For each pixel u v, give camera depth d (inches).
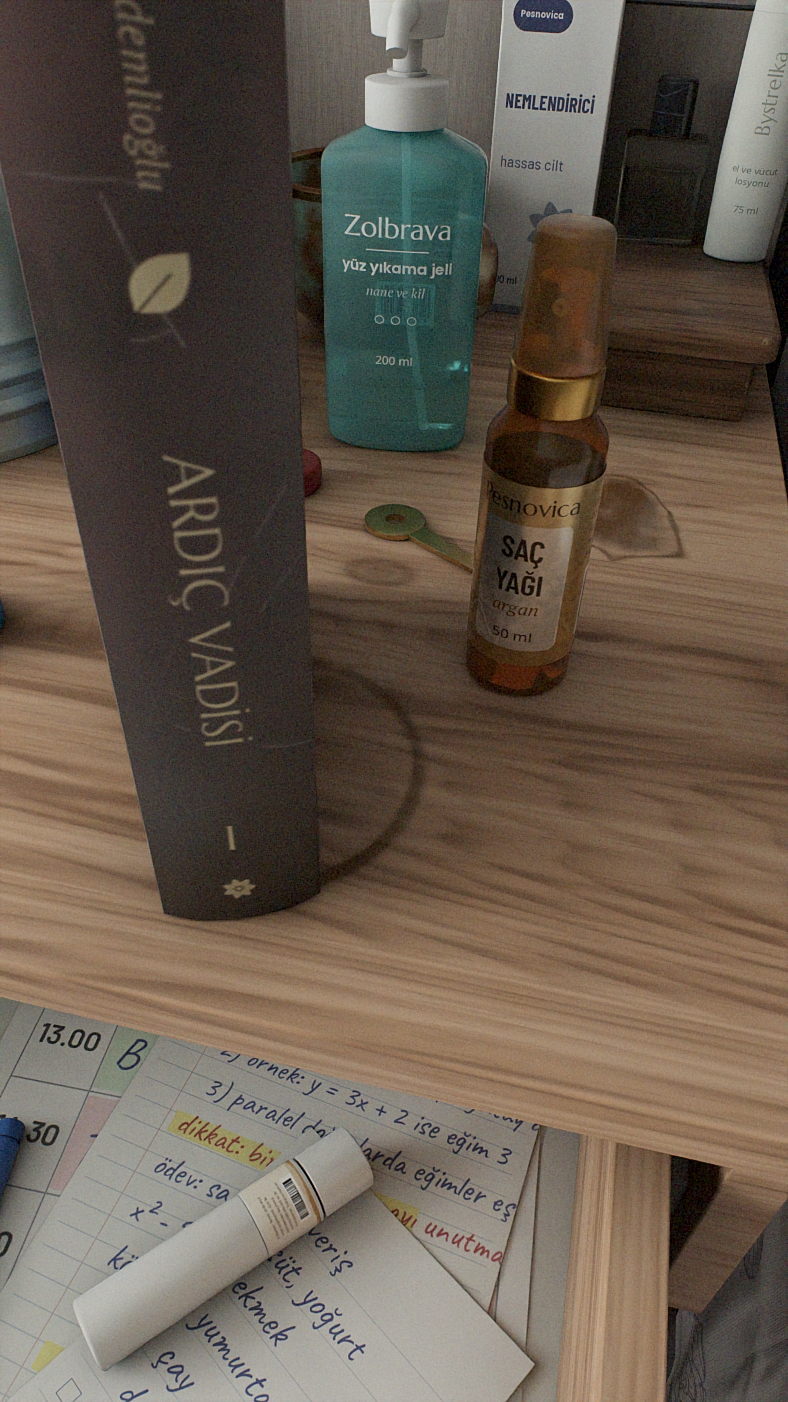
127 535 6.56
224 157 5.16
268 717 7.88
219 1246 11.66
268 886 9.28
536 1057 8.51
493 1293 12.16
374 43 21.16
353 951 9.29
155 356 5.75
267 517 6.69
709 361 17.86
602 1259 9.72
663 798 10.93
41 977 9.09
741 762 11.41
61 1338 11.60
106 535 6.57
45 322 5.64
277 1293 12.03
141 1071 14.24
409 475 16.53
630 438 17.84
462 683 12.37
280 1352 11.54
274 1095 14.02
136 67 4.78
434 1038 8.62
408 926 9.53
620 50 20.23
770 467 17.13
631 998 8.98
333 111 22.24
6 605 13.39
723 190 19.57
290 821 8.81
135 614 7.01
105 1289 11.29
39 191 5.14
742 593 14.09
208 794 8.28
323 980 9.04
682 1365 21.53
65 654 12.60
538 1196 13.11
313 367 19.95
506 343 21.25
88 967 9.07
